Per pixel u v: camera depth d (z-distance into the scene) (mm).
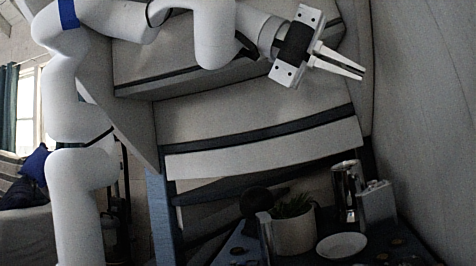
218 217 966
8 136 2437
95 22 515
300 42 359
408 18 272
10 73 2801
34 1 636
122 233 1330
